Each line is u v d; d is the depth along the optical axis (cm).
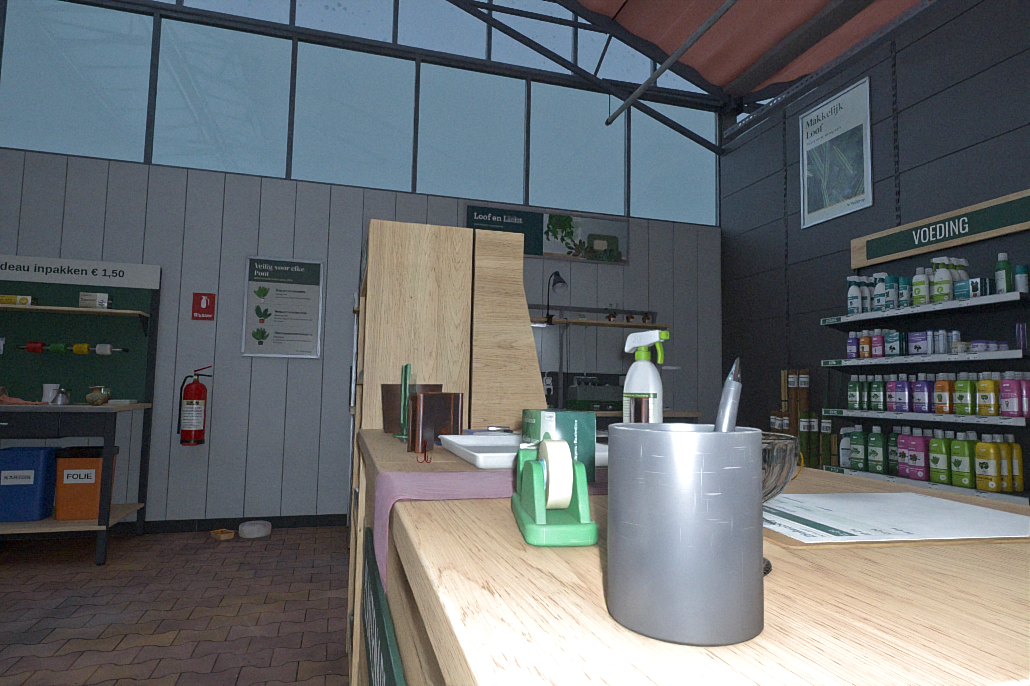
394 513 61.8
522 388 192.0
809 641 29.1
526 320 193.9
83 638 243.7
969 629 31.0
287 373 447.9
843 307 421.4
